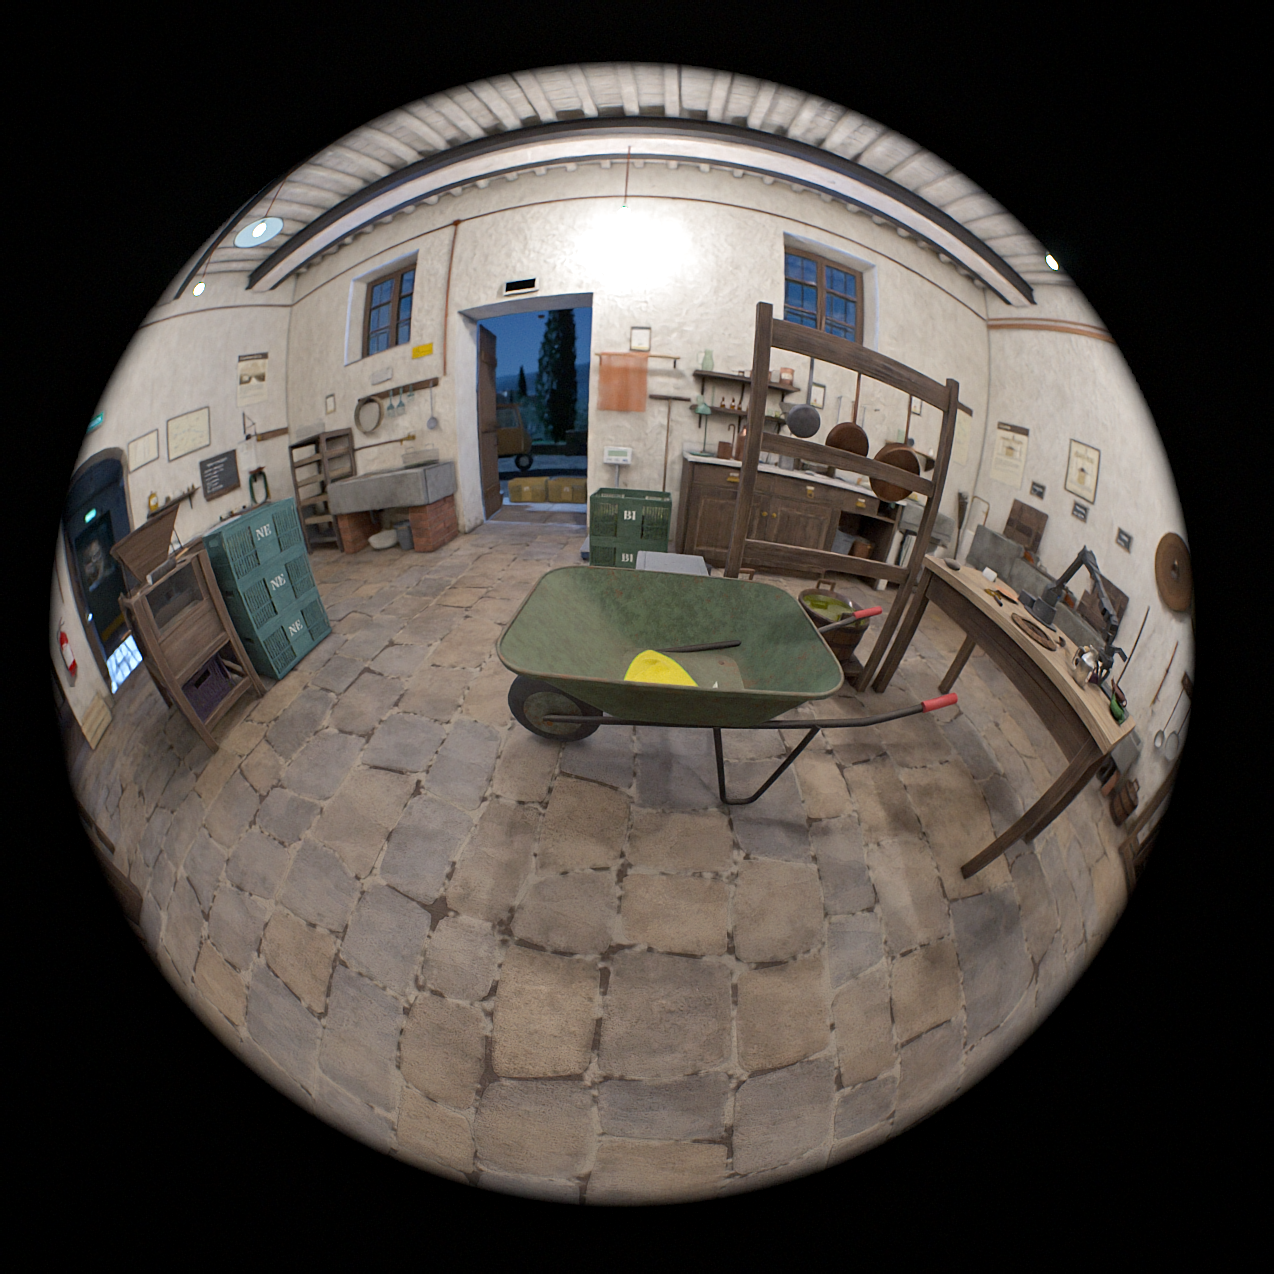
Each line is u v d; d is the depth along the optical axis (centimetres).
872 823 93.0
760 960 60.8
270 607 125.2
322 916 53.8
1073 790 43.3
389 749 113.4
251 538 105.0
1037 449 130.3
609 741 127.8
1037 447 129.4
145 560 48.1
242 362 136.6
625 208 115.1
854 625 138.9
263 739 101.1
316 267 130.6
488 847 88.4
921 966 43.4
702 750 125.4
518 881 80.7
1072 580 117.8
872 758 118.4
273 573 123.9
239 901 40.6
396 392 249.9
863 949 56.2
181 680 66.8
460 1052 33.8
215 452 158.2
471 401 288.7
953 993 28.1
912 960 46.6
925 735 125.7
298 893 56.1
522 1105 22.8
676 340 224.0
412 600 213.9
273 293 112.7
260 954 30.3
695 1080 32.0
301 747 104.3
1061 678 43.5
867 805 99.7
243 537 98.9
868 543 272.5
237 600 105.3
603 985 57.3
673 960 63.4
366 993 39.5
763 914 72.6
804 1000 47.8
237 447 188.5
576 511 420.2
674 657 118.4
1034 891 39.6
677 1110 23.6
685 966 61.7
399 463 295.3
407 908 66.3
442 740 121.5
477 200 127.3
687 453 258.7
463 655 166.9
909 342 176.7
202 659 81.0
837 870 80.8
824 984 50.5
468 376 268.4
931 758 113.7
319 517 282.9
